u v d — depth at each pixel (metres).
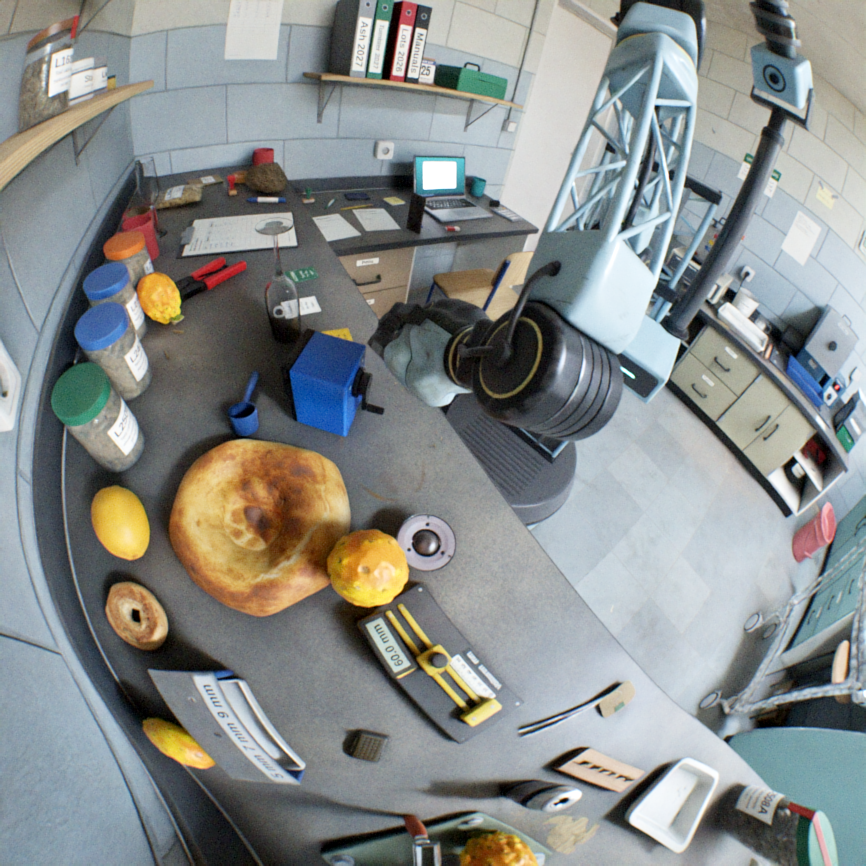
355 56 1.020
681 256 1.846
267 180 1.061
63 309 0.425
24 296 0.293
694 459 1.558
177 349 0.518
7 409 0.174
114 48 0.581
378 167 1.671
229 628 0.236
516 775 0.100
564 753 0.125
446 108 1.637
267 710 0.165
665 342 0.682
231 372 0.511
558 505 1.070
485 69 1.582
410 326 0.337
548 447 1.169
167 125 1.029
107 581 0.210
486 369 0.223
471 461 0.473
